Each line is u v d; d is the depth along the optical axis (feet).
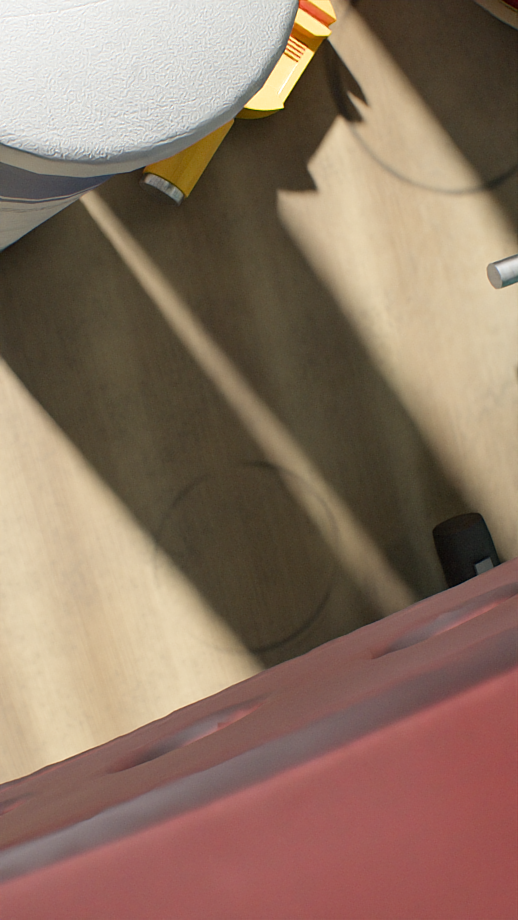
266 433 1.354
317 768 0.216
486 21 1.382
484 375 1.432
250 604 1.372
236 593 1.365
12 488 1.272
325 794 0.216
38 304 1.258
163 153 0.506
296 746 0.217
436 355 1.409
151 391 1.308
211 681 1.368
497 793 0.212
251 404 1.345
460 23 1.371
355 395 1.383
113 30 0.486
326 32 1.254
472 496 1.446
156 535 1.328
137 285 1.289
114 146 0.494
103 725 1.334
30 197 0.673
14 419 1.264
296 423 1.364
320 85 1.326
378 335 1.383
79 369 1.280
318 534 1.388
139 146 0.498
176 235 1.296
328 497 1.387
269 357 1.345
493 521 1.459
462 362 1.421
